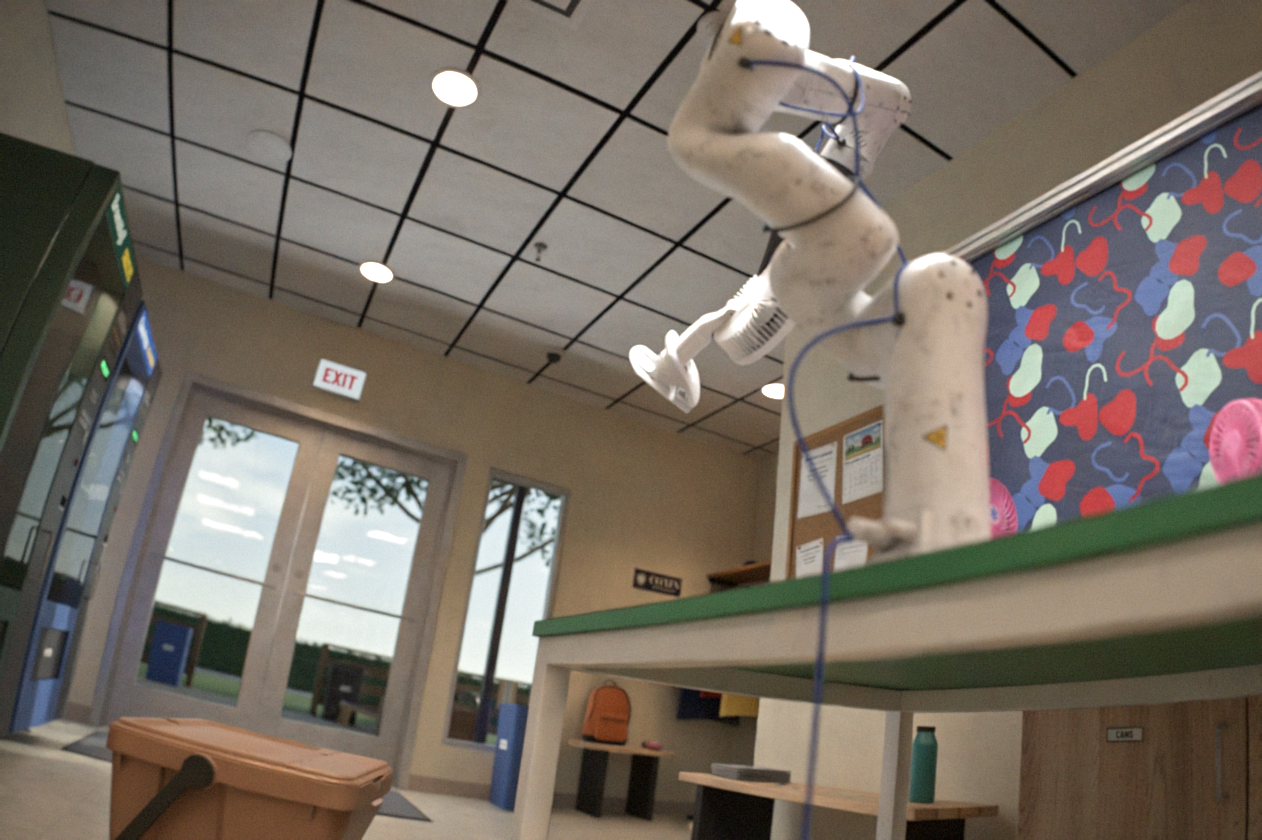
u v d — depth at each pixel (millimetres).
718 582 5518
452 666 4440
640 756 4682
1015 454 1478
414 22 2437
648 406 5343
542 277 3952
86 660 3405
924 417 631
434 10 2376
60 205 1771
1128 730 1219
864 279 712
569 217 3446
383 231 3688
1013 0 2030
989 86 2377
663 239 3530
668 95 2672
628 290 3988
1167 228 1258
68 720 3215
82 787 2010
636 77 2606
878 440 2721
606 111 2785
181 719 1143
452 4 2349
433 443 4785
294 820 927
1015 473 1464
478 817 3548
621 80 2628
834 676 1291
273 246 3899
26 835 1361
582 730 4574
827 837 2333
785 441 3273
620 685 4941
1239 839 955
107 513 2927
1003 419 1531
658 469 5565
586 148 2995
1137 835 1124
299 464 4389
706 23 2322
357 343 4707
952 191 2713
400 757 4135
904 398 652
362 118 2925
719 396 5050
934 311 660
